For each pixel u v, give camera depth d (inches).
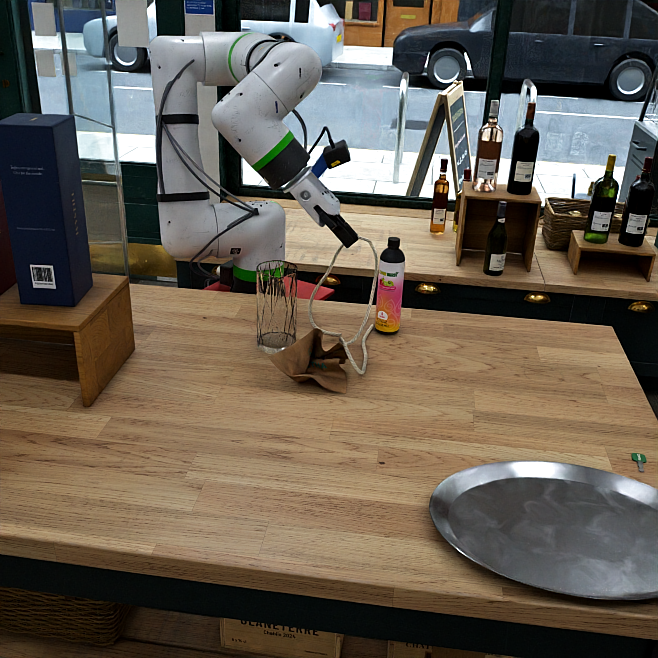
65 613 61.38
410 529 40.35
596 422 50.68
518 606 36.09
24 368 54.49
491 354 59.17
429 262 119.42
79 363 48.57
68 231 47.80
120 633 63.61
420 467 45.41
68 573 42.82
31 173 45.67
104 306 51.16
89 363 49.45
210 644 63.50
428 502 42.45
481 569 37.81
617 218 122.72
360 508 41.77
